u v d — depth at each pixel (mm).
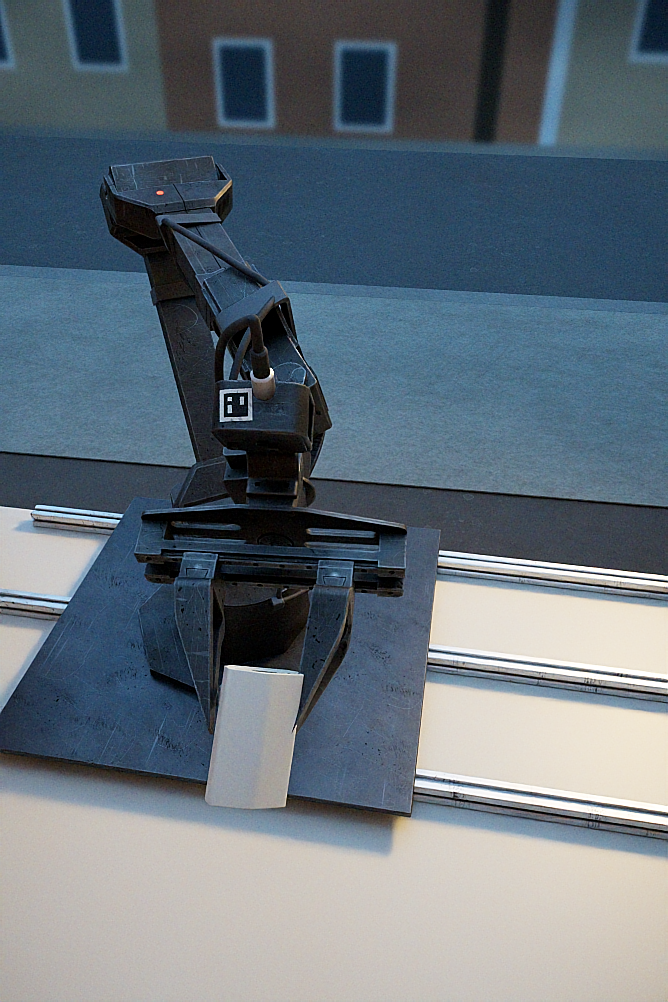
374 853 670
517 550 2377
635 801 686
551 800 691
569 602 909
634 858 667
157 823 691
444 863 663
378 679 784
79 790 716
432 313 3700
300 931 619
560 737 763
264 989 586
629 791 717
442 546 2390
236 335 542
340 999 581
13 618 886
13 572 946
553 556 2356
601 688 800
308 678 417
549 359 3336
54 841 677
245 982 590
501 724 775
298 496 454
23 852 670
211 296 543
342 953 607
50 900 638
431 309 3735
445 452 2775
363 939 615
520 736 764
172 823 691
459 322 3622
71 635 830
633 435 2867
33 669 793
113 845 675
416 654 811
